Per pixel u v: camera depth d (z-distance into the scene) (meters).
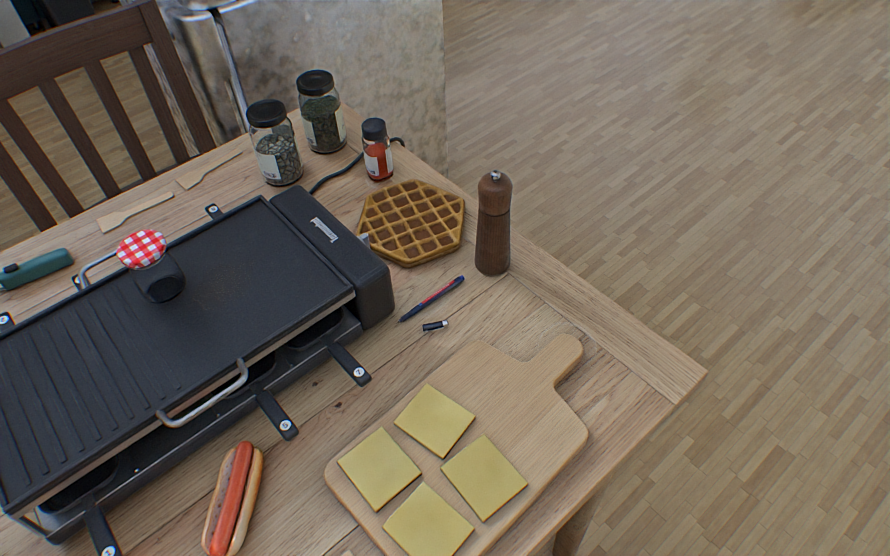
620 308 0.884
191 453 0.750
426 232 0.981
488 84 2.610
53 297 0.945
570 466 0.734
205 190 1.095
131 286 0.801
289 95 1.460
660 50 2.729
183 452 0.737
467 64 2.722
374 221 1.005
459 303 0.903
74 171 2.341
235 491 0.695
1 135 2.518
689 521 1.400
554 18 2.960
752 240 1.959
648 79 2.583
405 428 0.747
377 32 1.504
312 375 0.832
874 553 1.340
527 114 2.456
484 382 0.793
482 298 0.907
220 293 0.787
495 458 0.717
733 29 2.820
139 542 0.697
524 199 2.130
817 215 2.019
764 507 1.414
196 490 0.734
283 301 0.773
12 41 2.737
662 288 1.847
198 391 0.695
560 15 2.977
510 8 3.046
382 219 1.002
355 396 0.809
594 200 2.112
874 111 2.371
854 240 1.940
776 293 1.816
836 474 1.456
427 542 0.659
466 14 3.025
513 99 2.529
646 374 0.811
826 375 1.630
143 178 1.376
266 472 0.745
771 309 1.779
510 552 0.673
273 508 0.716
